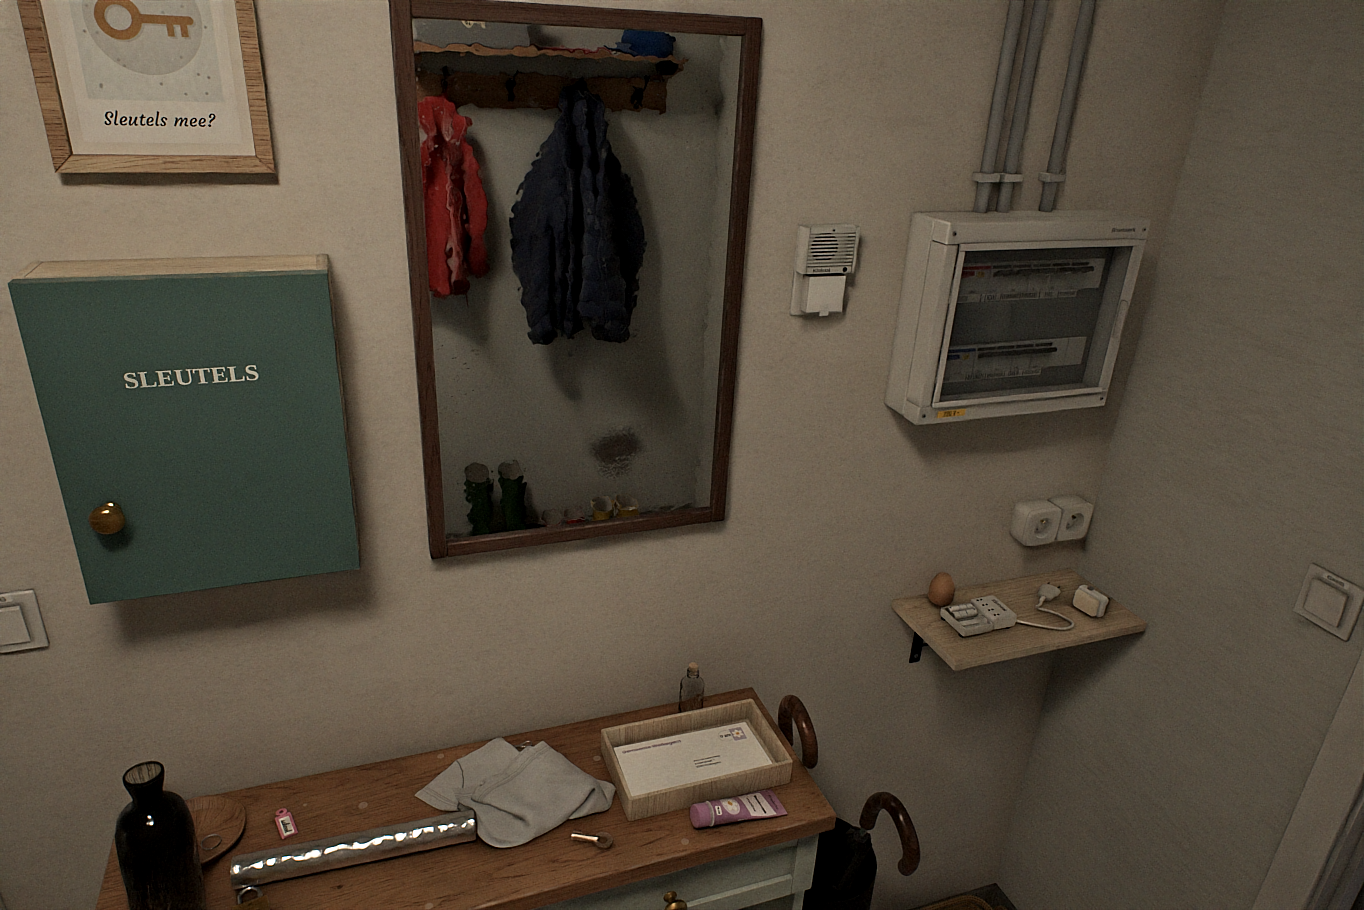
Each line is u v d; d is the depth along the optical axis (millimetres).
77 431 964
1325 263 1252
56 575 1107
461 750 1385
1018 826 1993
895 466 1491
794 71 1170
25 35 877
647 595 1424
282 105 991
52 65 896
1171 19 1330
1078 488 1660
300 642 1254
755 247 1250
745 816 1272
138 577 1047
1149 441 1561
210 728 1259
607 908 1257
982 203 1319
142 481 1006
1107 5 1285
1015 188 1355
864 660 1649
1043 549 1694
